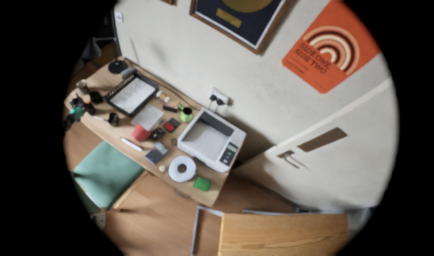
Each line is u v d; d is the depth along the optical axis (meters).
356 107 0.559
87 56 0.736
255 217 0.792
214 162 0.959
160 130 1.050
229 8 0.620
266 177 1.509
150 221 1.348
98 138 1.501
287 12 0.550
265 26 0.619
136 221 1.303
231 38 0.719
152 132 1.046
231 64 0.865
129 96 1.094
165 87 1.250
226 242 0.687
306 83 0.751
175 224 1.415
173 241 1.335
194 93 1.231
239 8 0.602
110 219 1.217
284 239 0.783
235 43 0.755
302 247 0.791
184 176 0.937
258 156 1.279
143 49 1.081
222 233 0.702
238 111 1.160
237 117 1.224
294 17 0.553
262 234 0.760
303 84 0.763
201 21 0.710
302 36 0.593
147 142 1.003
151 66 1.202
